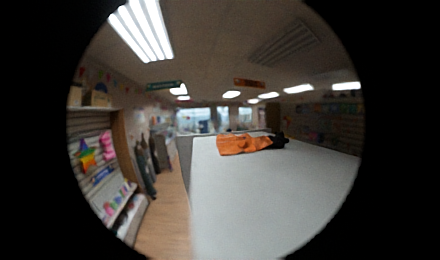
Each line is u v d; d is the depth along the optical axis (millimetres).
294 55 1000
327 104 965
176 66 1695
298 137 1824
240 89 3959
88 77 449
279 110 2430
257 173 232
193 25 716
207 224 97
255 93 4700
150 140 2568
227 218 108
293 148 355
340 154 159
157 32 637
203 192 176
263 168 252
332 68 824
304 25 364
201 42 1062
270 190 158
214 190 183
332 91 1930
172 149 3833
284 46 873
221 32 871
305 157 251
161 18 462
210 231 83
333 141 830
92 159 498
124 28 353
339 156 153
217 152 412
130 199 1051
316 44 530
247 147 426
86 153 412
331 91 1982
